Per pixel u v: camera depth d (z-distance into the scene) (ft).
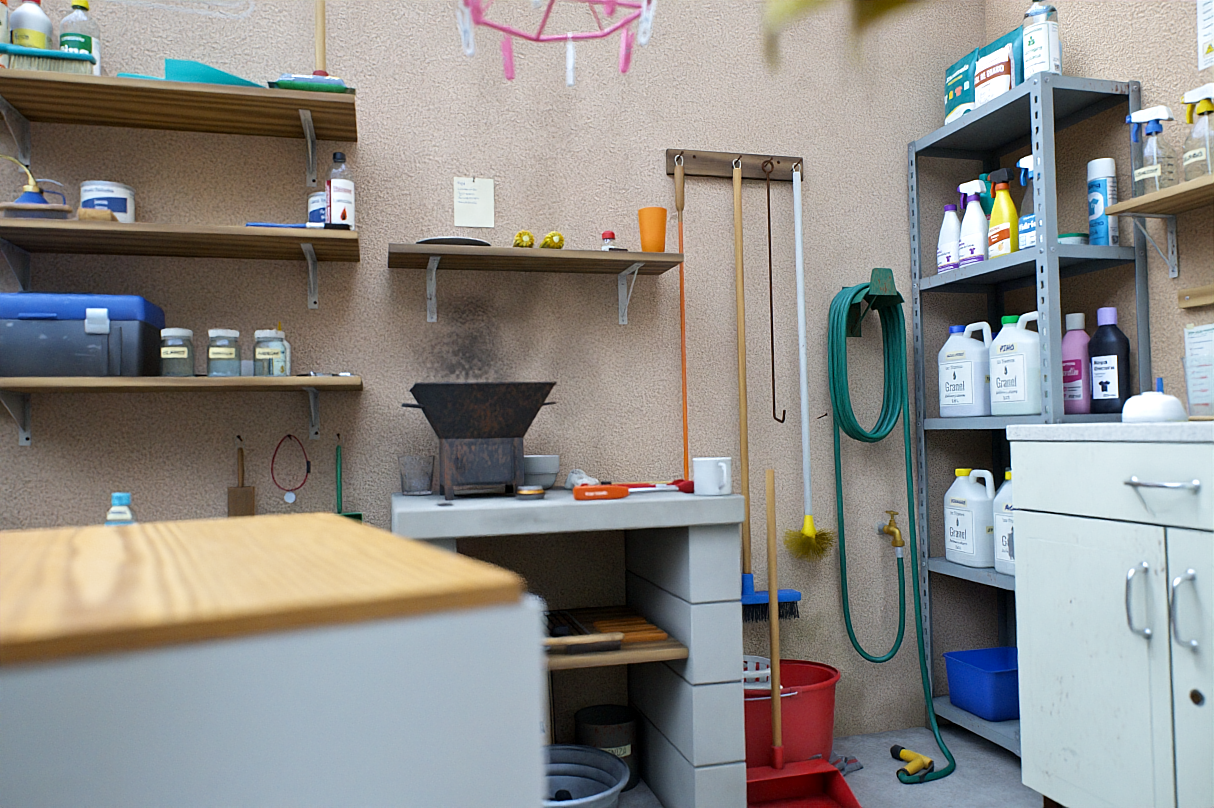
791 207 8.157
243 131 6.843
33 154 6.547
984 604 8.555
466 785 2.245
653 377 7.751
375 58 7.219
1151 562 5.291
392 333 7.181
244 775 1.982
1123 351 6.945
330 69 7.123
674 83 7.896
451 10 7.395
